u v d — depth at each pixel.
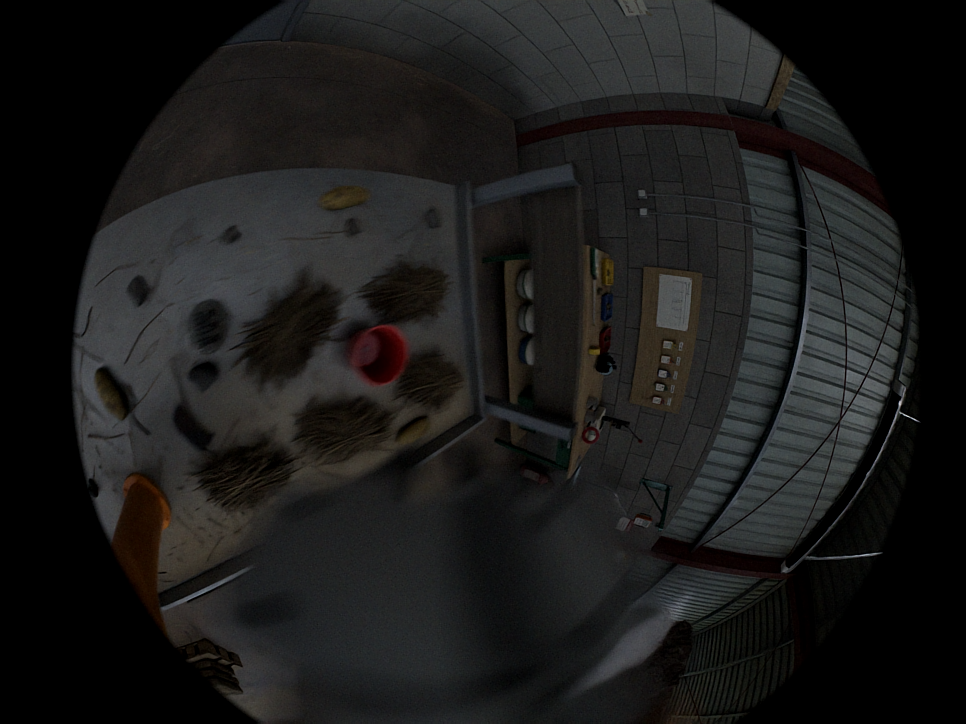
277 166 0.527
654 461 2.008
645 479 2.109
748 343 1.368
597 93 1.035
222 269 0.191
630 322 1.819
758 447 1.424
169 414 0.129
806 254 0.662
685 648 1.177
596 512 0.051
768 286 1.091
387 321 0.480
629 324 1.830
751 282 1.052
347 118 0.660
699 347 1.496
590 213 1.684
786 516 1.111
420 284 0.479
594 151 1.408
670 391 1.740
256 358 0.261
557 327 0.572
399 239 0.456
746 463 1.540
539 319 0.595
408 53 0.559
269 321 0.264
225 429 0.229
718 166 0.850
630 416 2.064
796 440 1.080
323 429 0.377
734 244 1.048
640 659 1.338
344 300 0.396
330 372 0.400
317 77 0.360
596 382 1.900
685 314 1.488
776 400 1.242
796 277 0.859
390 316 0.451
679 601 2.360
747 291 1.098
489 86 1.076
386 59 0.549
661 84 0.654
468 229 0.551
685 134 0.877
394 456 0.090
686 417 1.706
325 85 0.433
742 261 1.051
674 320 1.561
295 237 0.284
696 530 2.076
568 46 0.541
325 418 0.378
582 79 0.890
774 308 1.103
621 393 2.061
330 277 0.362
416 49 0.537
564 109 1.325
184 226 0.099
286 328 0.279
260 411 0.289
